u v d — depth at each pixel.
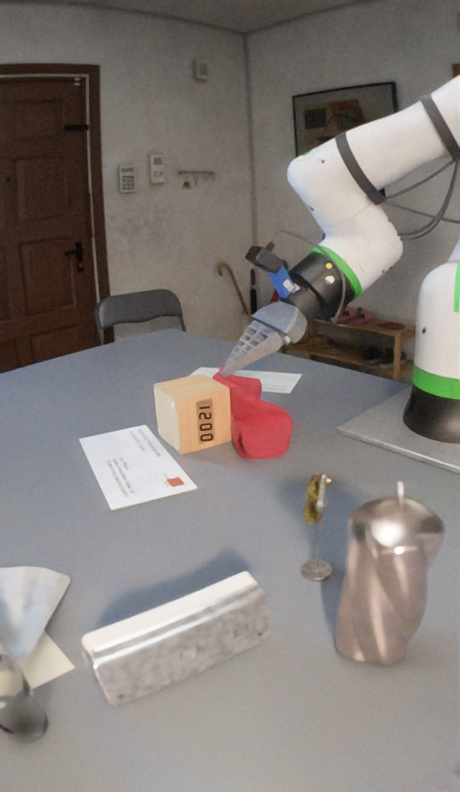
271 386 0.949
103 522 0.553
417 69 2.161
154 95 2.647
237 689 0.333
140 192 2.810
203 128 2.961
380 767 0.252
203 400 0.697
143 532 0.535
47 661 0.354
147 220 2.902
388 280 2.824
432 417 0.686
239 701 0.322
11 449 0.738
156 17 2.436
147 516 0.564
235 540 0.517
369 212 0.696
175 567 0.478
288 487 0.613
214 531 0.534
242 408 0.764
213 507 0.579
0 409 0.904
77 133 2.418
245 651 0.371
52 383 1.035
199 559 0.489
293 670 0.348
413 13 1.996
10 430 0.808
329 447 0.708
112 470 0.665
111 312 2.205
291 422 0.745
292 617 0.406
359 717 0.297
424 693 0.308
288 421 0.745
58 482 0.641
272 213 3.332
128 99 2.545
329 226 0.724
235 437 0.683
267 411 0.750
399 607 0.315
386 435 0.712
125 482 0.634
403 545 0.295
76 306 2.749
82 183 2.545
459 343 0.630
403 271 2.727
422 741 0.266
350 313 2.905
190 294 3.275
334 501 0.577
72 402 0.921
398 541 0.297
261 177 3.297
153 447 0.727
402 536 0.299
